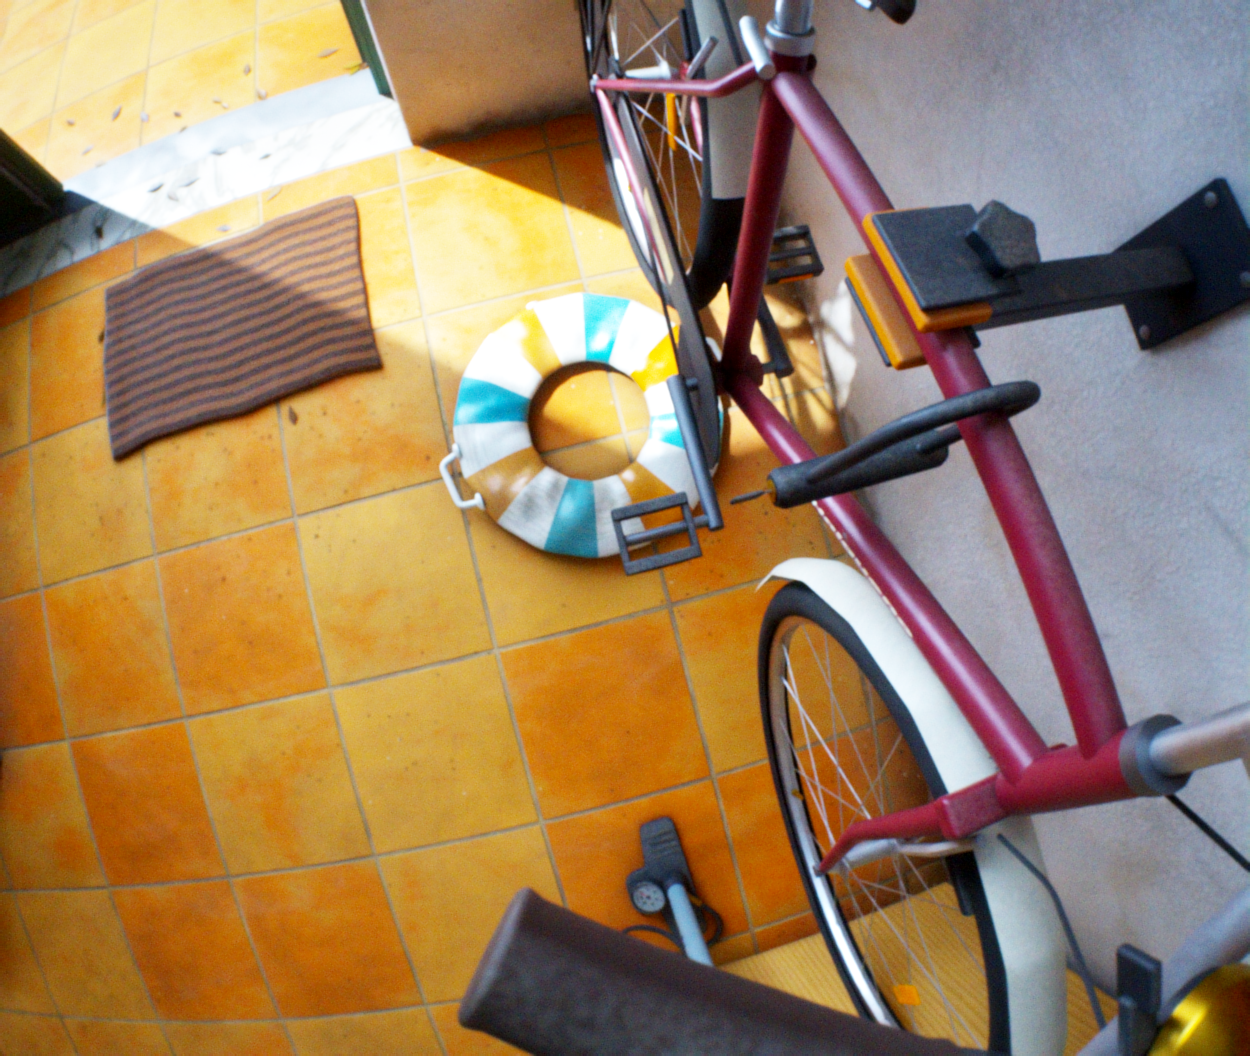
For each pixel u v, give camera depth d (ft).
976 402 1.075
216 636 3.793
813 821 3.834
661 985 0.369
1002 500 1.084
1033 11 1.715
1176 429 1.713
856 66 2.864
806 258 4.117
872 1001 2.433
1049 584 1.011
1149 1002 0.369
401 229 4.248
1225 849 0.779
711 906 3.723
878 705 3.959
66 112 4.297
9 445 3.868
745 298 2.200
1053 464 2.361
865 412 3.898
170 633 3.773
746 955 3.683
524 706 3.849
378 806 3.707
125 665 3.719
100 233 4.134
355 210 4.231
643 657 3.930
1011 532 1.073
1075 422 2.185
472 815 3.736
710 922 3.706
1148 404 1.808
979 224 1.076
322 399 4.049
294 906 3.568
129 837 3.545
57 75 4.356
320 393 4.054
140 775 3.619
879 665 1.746
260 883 3.575
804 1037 0.359
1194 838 1.773
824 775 3.880
